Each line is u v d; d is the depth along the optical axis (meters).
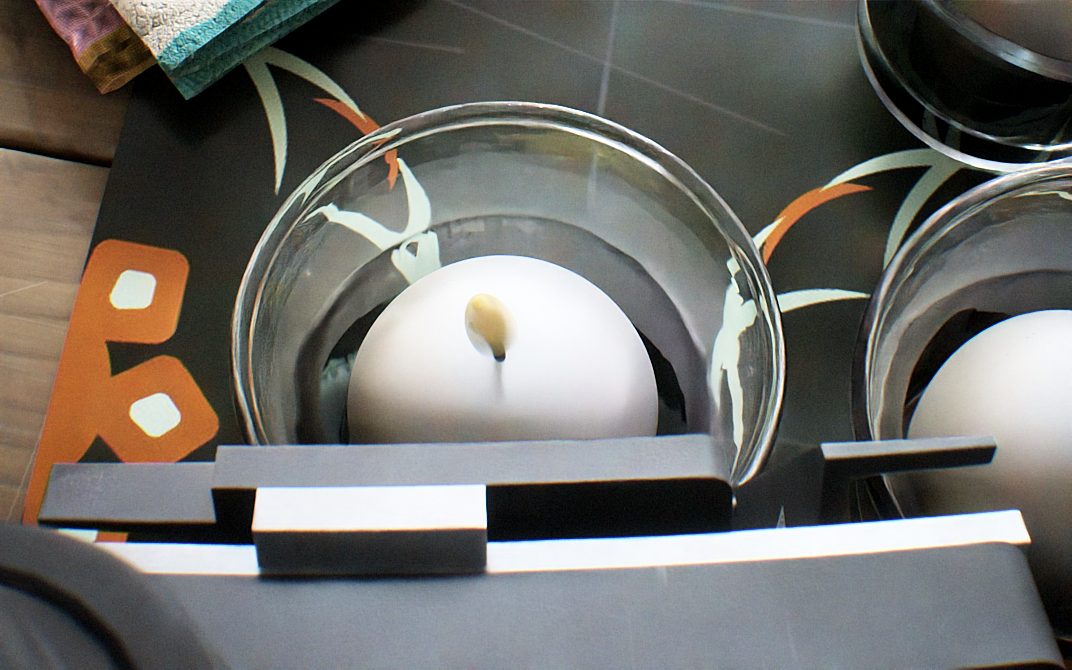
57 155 0.351
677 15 0.372
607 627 0.163
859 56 0.370
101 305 0.331
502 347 0.262
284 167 0.348
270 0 0.349
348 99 0.357
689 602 0.166
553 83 0.362
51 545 0.080
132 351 0.326
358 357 0.290
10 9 0.363
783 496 0.215
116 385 0.323
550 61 0.364
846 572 0.169
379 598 0.167
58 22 0.350
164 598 0.073
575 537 0.179
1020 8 0.326
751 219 0.349
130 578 0.075
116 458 0.316
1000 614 0.163
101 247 0.337
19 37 0.360
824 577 0.169
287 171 0.348
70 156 0.351
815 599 0.166
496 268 0.289
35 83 0.355
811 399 0.331
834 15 0.374
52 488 0.181
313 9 0.353
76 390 0.322
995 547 0.172
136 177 0.345
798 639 0.161
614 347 0.283
